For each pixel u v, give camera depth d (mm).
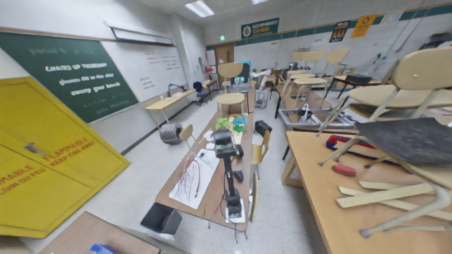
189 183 838
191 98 4564
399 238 502
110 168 1724
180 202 733
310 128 1259
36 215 1141
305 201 1244
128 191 1577
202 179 855
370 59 3807
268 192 1366
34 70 1277
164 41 2911
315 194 688
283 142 2088
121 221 1270
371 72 4005
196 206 699
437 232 505
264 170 1629
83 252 569
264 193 1361
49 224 1221
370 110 720
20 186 1050
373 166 801
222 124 1545
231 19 4093
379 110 541
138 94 2447
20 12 1185
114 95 2027
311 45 3976
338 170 770
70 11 1497
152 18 2649
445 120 563
